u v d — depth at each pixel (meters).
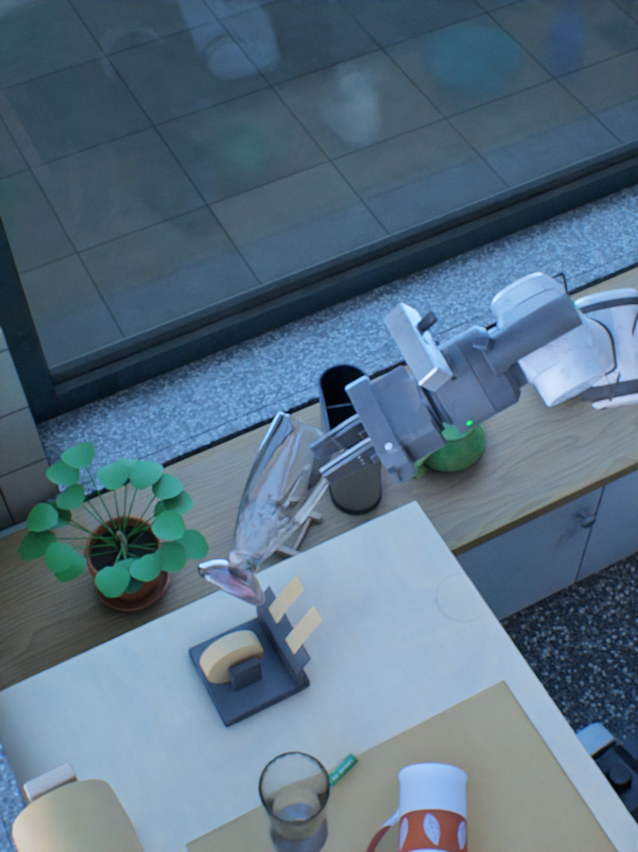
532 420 2.344
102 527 2.079
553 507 2.246
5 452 2.108
